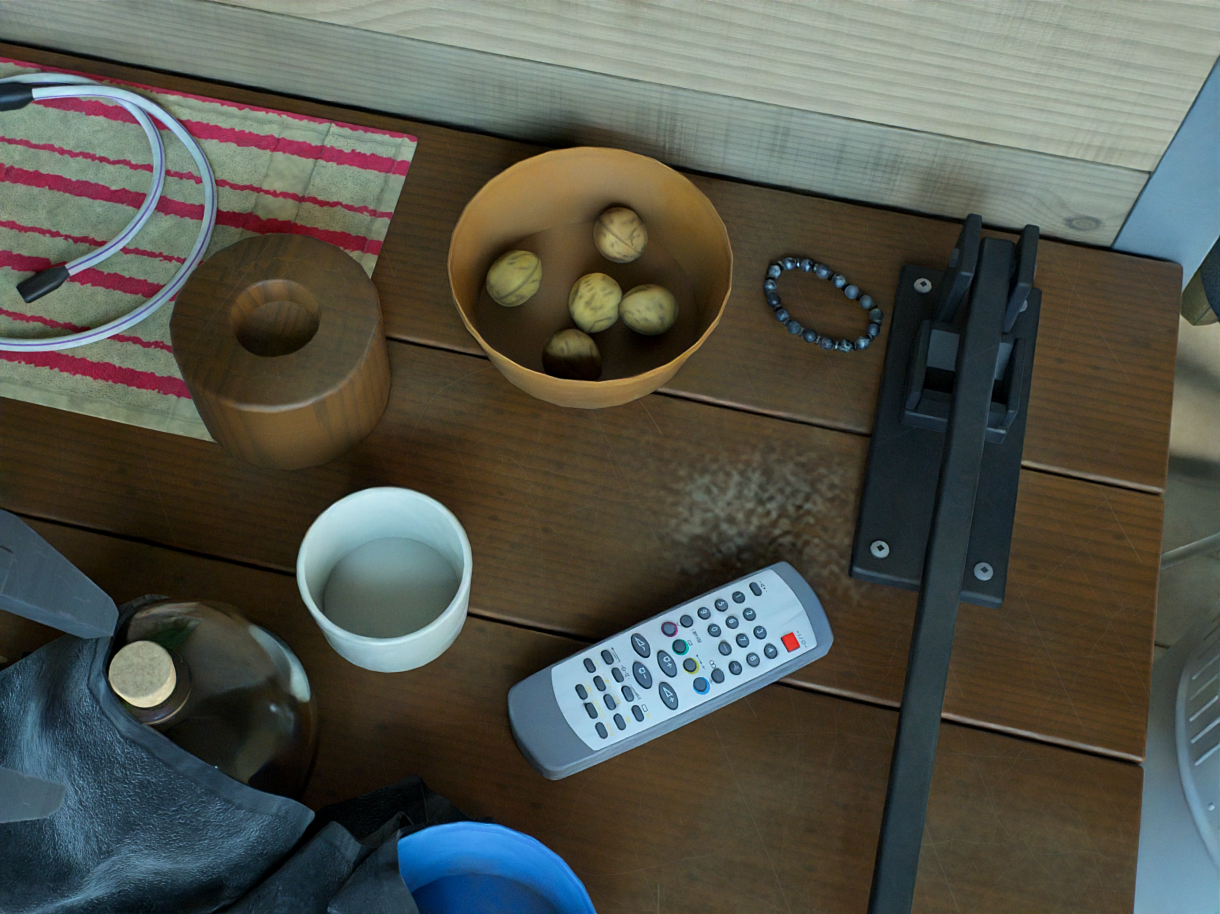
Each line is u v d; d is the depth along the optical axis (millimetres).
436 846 721
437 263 921
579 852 770
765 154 932
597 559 838
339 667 812
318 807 780
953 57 827
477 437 870
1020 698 803
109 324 892
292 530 846
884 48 833
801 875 764
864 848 770
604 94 919
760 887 762
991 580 818
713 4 834
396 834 699
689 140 937
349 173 946
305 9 913
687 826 775
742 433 870
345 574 830
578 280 885
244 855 719
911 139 892
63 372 887
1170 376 884
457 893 759
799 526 845
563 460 864
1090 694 804
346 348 812
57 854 712
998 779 785
